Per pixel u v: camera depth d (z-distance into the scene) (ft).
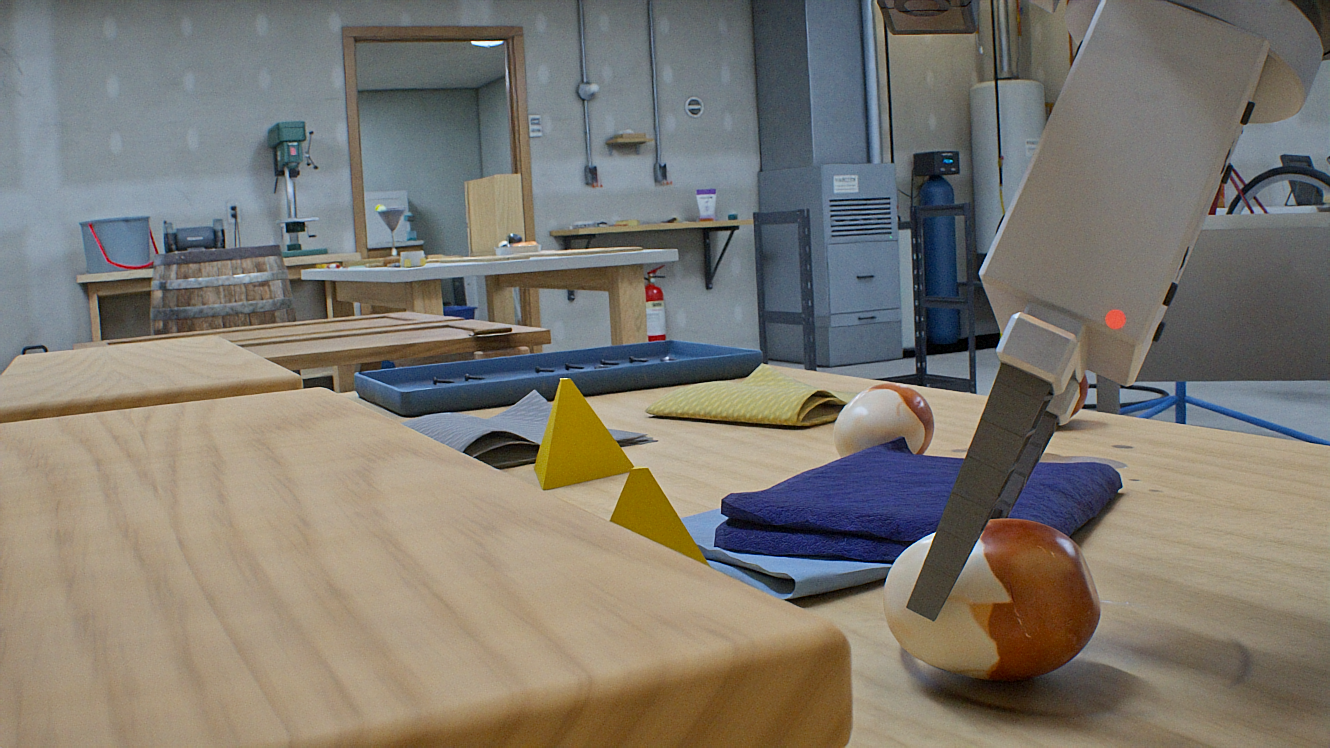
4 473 1.022
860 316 24.167
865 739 0.934
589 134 23.757
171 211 20.467
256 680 0.487
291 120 21.256
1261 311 5.174
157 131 20.221
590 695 0.471
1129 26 0.943
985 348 25.701
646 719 0.479
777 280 25.371
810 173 23.822
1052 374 0.892
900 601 1.010
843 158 24.073
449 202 40.256
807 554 1.405
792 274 24.828
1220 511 1.544
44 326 19.666
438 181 40.020
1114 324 0.917
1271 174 13.855
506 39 23.033
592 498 1.866
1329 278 5.051
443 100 39.826
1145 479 1.761
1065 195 0.943
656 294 24.199
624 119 24.151
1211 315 5.253
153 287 16.806
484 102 39.777
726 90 25.108
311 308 21.745
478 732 0.449
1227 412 13.895
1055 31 26.903
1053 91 27.227
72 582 0.649
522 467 2.150
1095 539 1.458
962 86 27.840
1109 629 1.138
